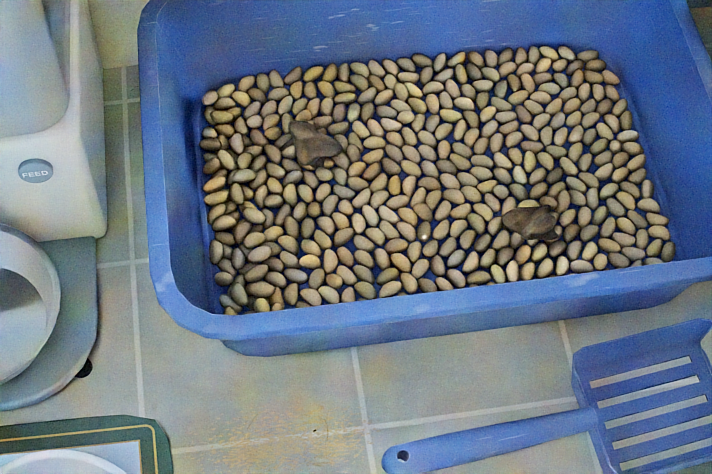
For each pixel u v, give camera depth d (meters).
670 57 0.871
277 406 0.794
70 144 0.751
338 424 0.788
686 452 0.779
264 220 0.851
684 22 0.857
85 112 0.792
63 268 0.831
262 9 0.889
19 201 0.795
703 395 0.804
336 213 0.861
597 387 0.804
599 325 0.832
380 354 0.817
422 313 0.723
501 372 0.811
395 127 0.905
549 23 0.941
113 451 0.768
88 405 0.790
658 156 0.895
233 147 0.881
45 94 0.718
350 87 0.925
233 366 0.809
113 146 0.906
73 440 0.771
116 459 0.765
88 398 0.793
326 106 0.912
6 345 0.795
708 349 0.823
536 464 0.775
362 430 0.786
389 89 0.923
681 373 0.811
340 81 0.927
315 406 0.795
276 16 0.896
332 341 0.795
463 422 0.791
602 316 0.836
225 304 0.820
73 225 0.831
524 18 0.934
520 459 0.777
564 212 0.868
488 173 0.883
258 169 0.883
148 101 0.804
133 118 0.921
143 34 0.837
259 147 0.891
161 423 0.785
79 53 0.791
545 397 0.802
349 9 0.902
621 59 0.947
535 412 0.796
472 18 0.926
